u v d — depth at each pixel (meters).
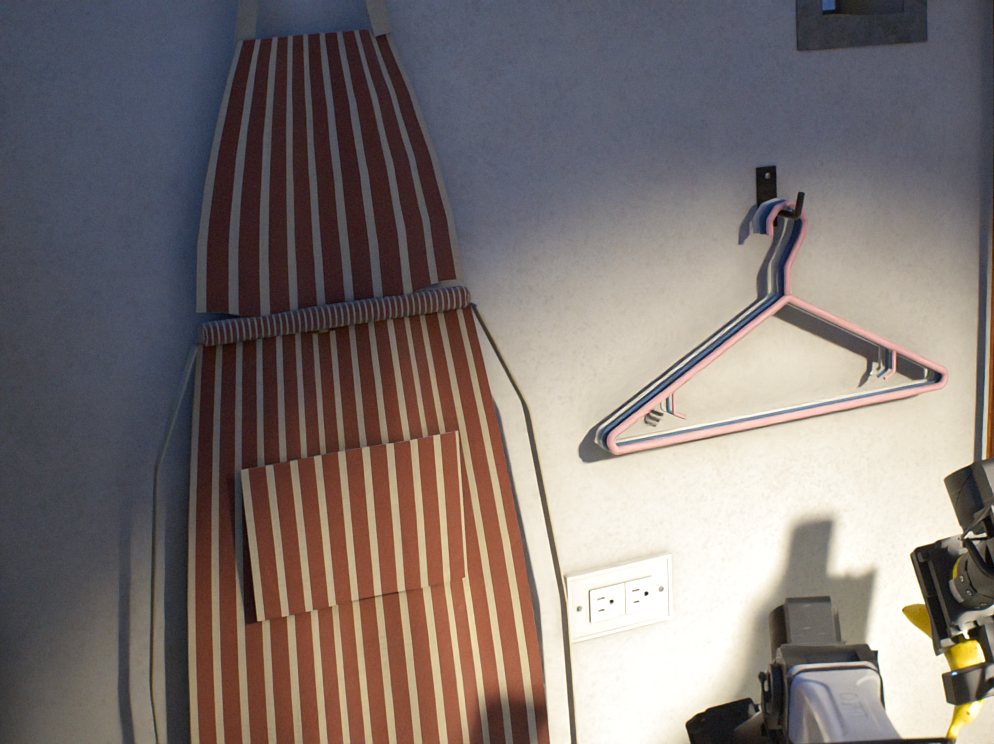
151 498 1.305
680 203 1.437
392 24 1.290
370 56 1.253
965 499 1.360
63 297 1.237
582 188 1.394
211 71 1.240
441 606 1.392
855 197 1.512
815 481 1.574
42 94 1.192
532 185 1.374
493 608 1.425
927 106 1.521
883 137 1.509
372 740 1.411
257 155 1.231
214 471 1.292
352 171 1.272
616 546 1.498
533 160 1.369
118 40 1.205
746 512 1.549
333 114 1.257
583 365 1.437
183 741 1.369
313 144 1.258
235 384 1.278
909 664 1.688
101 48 1.202
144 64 1.218
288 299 1.273
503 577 1.416
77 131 1.210
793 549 1.584
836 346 1.545
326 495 1.318
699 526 1.530
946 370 1.557
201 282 1.244
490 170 1.356
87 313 1.247
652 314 1.453
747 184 1.460
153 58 1.220
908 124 1.517
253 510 1.292
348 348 1.311
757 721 1.169
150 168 1.240
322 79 1.248
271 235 1.251
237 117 1.219
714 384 1.498
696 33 1.402
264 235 1.248
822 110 1.474
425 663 1.398
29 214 1.210
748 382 1.513
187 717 1.365
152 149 1.237
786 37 1.440
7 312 1.221
